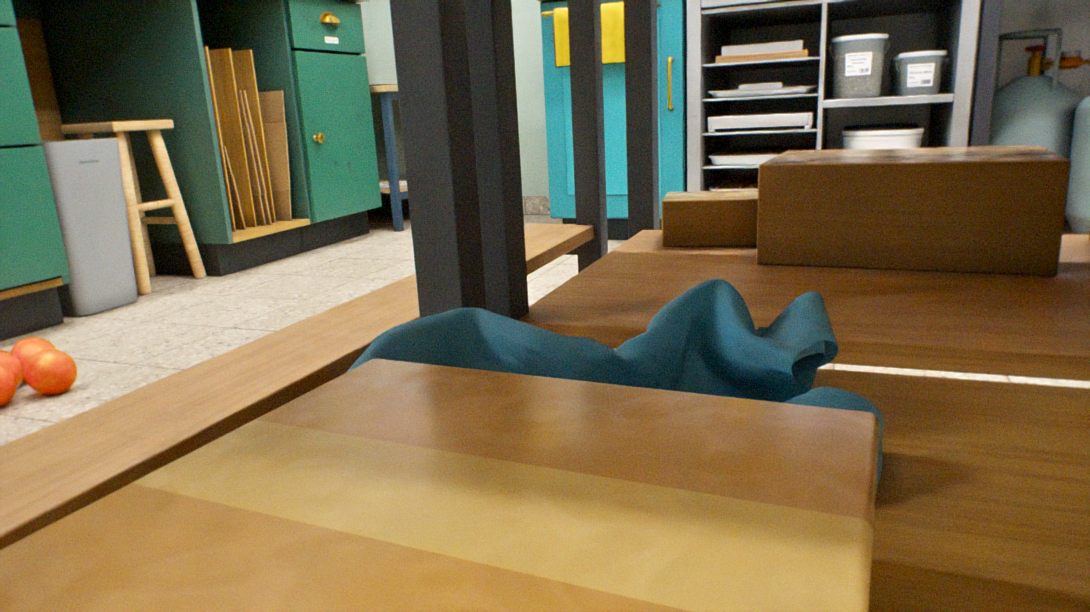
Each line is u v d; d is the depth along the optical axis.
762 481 0.202
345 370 0.593
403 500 0.202
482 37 0.598
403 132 0.548
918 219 0.753
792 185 0.796
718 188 2.369
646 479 0.206
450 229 0.554
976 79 1.982
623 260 0.894
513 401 0.266
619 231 2.505
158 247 2.316
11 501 0.383
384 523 0.191
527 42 3.042
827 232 0.793
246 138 2.342
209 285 2.142
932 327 0.584
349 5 2.650
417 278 0.576
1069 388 0.455
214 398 0.512
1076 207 2.042
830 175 0.778
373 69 3.325
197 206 2.217
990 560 0.294
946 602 0.272
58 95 2.307
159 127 2.090
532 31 3.023
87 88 2.256
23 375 1.335
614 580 0.163
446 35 0.524
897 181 0.753
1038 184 0.703
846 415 0.240
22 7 2.188
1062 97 2.130
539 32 3.013
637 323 0.635
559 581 0.164
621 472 0.211
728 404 0.254
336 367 0.582
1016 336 0.553
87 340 1.643
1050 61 2.199
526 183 3.198
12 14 1.590
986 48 1.947
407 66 0.534
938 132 2.307
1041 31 2.123
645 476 0.208
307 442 0.241
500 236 0.637
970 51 1.961
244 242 2.333
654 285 0.764
